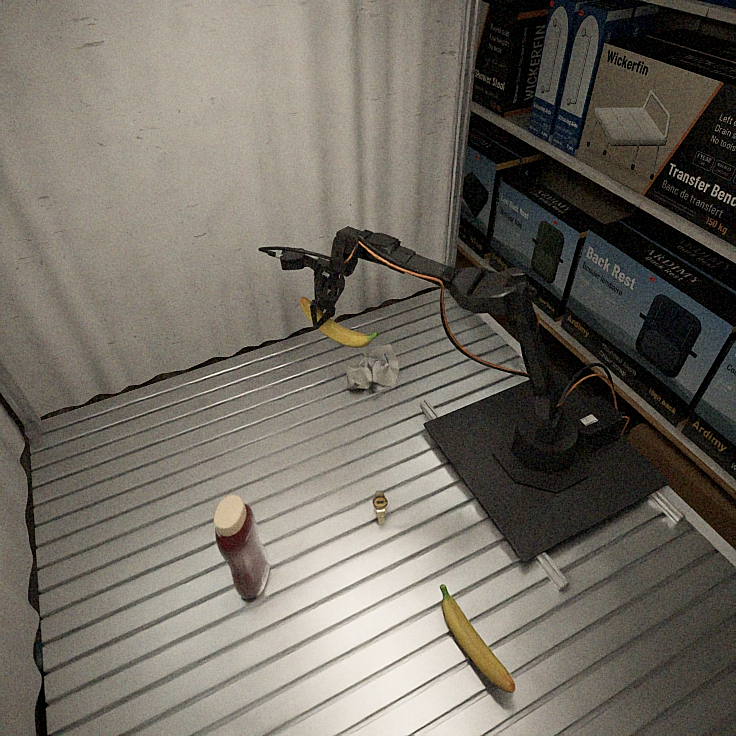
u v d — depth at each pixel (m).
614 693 0.900
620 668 0.926
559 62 1.666
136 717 0.889
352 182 1.336
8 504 1.089
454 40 1.234
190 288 1.330
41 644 1.417
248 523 0.901
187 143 1.113
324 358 1.484
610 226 1.791
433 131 1.357
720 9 1.185
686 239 1.726
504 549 1.082
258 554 0.973
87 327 1.257
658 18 1.719
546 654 0.955
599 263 1.786
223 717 0.887
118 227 1.161
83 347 1.295
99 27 0.931
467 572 1.050
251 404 1.370
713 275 1.587
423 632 0.974
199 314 1.388
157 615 1.004
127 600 1.025
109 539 1.119
